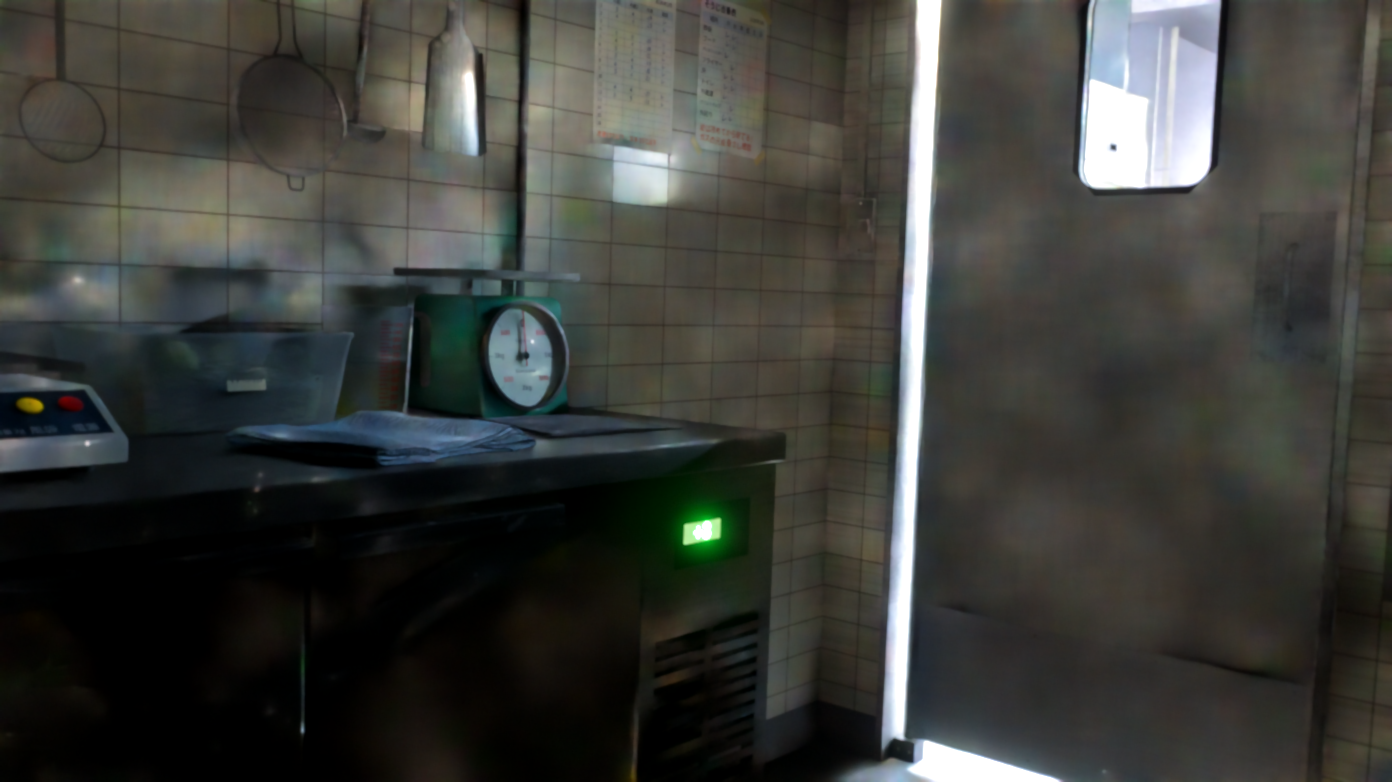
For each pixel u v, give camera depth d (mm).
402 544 1221
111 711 1046
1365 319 2110
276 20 1744
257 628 1143
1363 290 2111
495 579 1355
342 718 1220
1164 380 2390
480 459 1346
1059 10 2499
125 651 1051
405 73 1911
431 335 1835
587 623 1467
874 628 2795
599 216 2247
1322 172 2190
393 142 1905
